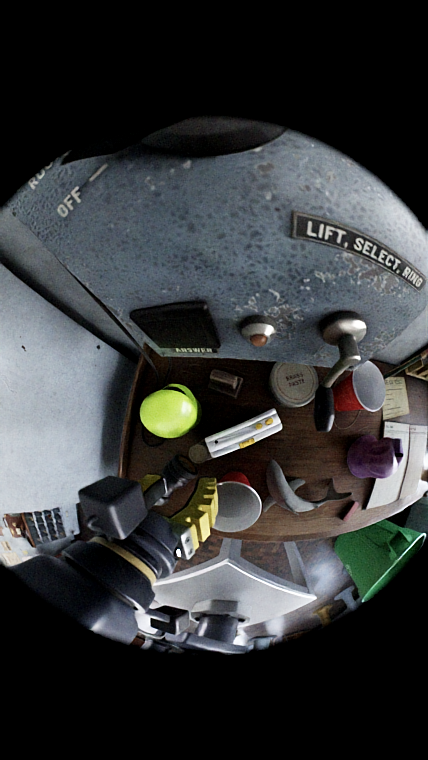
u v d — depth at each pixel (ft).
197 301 0.280
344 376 0.823
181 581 0.532
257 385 0.978
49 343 0.687
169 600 0.417
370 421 0.673
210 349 0.468
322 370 0.884
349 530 0.445
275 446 0.844
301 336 0.315
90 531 3.620
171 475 0.774
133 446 1.072
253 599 0.331
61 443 0.802
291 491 0.654
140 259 0.184
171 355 0.564
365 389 0.583
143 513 0.180
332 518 0.555
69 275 0.517
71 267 0.169
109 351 1.280
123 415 1.536
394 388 0.630
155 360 1.234
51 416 0.739
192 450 0.777
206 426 0.987
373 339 0.215
